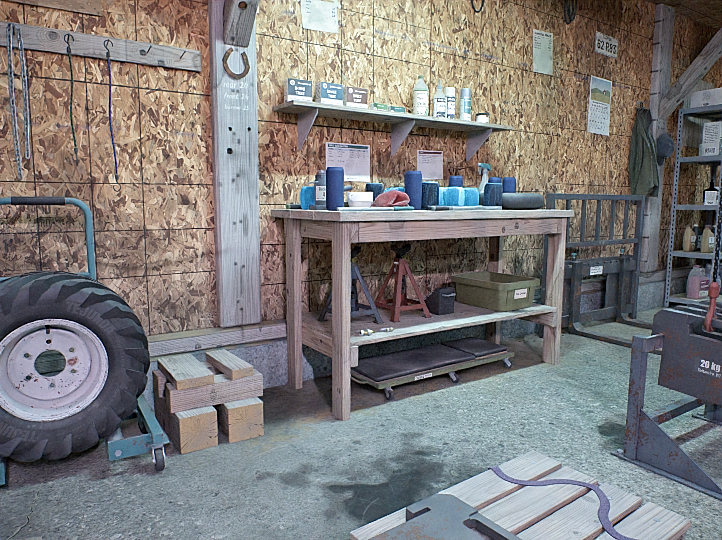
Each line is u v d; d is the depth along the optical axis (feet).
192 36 7.715
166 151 7.696
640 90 14.241
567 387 8.674
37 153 6.812
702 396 5.818
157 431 5.922
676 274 15.903
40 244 6.945
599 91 13.226
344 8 9.036
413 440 6.735
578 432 6.977
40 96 6.759
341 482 5.718
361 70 9.358
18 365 5.625
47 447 5.586
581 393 8.403
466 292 9.891
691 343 5.882
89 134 7.120
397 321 8.485
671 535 3.991
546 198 11.429
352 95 8.995
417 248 10.517
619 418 7.429
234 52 7.885
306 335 8.357
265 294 8.816
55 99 6.855
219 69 7.791
